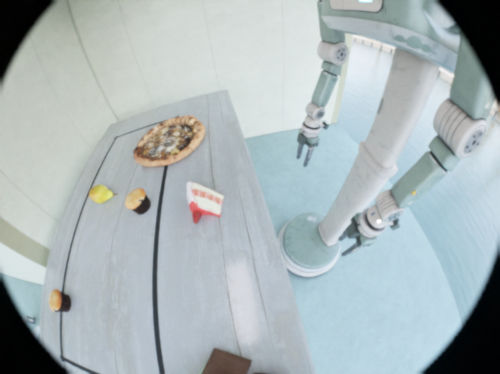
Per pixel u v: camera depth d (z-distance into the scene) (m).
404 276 0.780
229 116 0.767
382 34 0.141
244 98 1.522
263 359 0.217
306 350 0.219
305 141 0.589
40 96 0.463
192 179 0.535
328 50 0.352
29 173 0.423
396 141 0.339
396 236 0.981
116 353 0.204
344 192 0.637
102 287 0.316
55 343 0.160
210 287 0.326
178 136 0.693
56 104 0.600
